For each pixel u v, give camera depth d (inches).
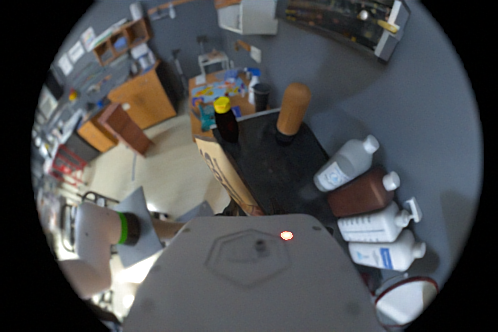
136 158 57.08
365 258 8.53
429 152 4.53
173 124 69.09
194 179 53.66
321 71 13.34
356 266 10.06
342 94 12.06
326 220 13.37
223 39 52.94
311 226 2.82
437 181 3.85
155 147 60.96
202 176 54.53
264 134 19.03
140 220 14.20
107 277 4.28
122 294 18.56
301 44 13.78
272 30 16.14
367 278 8.42
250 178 15.76
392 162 8.52
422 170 5.37
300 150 17.93
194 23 40.37
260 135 18.91
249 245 2.28
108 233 7.68
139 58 38.08
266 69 26.49
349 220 11.04
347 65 9.59
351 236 10.73
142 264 31.88
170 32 38.65
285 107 12.22
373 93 8.40
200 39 41.56
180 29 39.92
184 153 59.71
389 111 7.50
